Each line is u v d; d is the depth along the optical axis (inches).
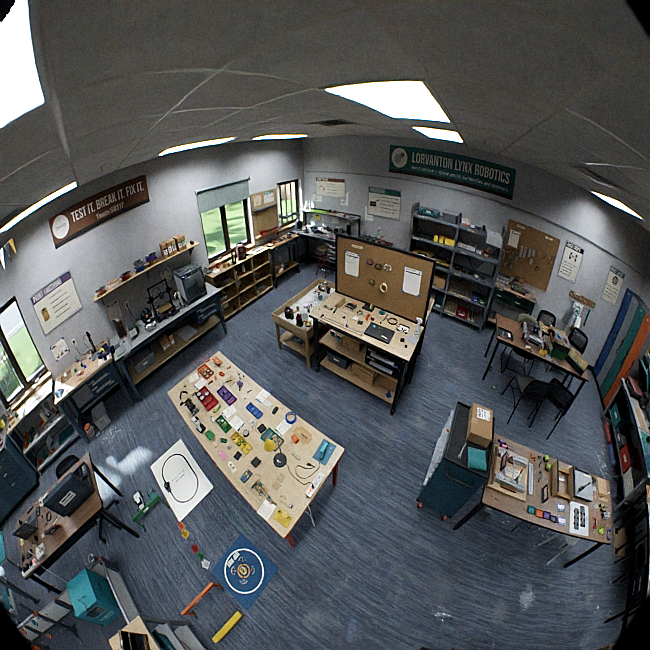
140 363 120.76
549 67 10.31
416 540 69.33
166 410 116.39
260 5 11.88
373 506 82.39
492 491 54.82
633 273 66.63
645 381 43.30
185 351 155.75
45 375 74.90
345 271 129.13
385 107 56.67
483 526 66.56
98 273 99.50
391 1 11.23
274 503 62.69
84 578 28.65
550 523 38.82
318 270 248.47
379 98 46.91
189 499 80.96
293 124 98.25
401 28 15.51
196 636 37.55
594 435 74.52
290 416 87.90
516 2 5.50
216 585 52.87
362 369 124.30
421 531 71.70
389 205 189.17
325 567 65.06
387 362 102.64
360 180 195.66
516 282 141.51
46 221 62.91
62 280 79.29
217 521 75.89
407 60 23.43
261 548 69.76
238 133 105.38
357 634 45.28
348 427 112.46
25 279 57.12
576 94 10.85
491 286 143.85
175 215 135.12
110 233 100.58
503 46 11.90
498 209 135.17
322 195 225.55
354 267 124.44
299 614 51.54
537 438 89.38
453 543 65.02
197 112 44.37
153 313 131.04
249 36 16.98
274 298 207.75
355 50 22.44
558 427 89.48
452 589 51.35
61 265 77.21
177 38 12.94
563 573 33.77
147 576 50.55
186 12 9.75
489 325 168.99
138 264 115.06
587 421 83.72
